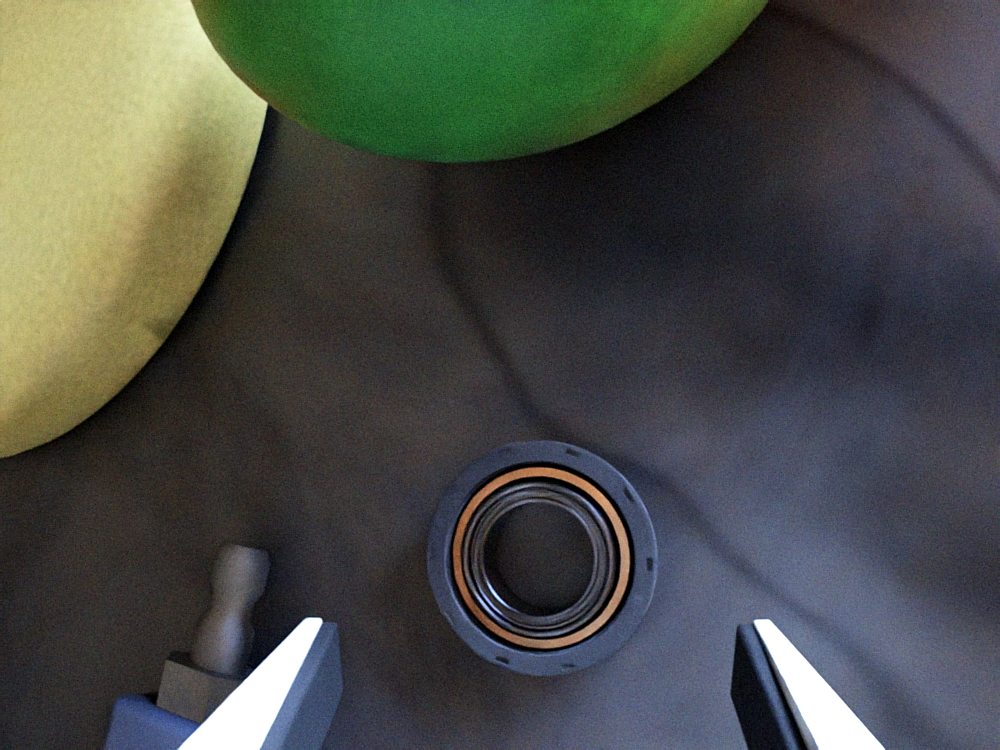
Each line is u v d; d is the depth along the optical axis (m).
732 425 0.124
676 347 0.128
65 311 0.138
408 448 0.142
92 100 0.135
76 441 0.168
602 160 0.132
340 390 0.147
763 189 0.124
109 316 0.140
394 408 0.144
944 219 0.114
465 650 0.138
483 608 0.129
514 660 0.128
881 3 0.117
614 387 0.131
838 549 0.118
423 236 0.143
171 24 0.132
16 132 0.142
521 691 0.134
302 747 0.085
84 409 0.159
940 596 0.113
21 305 0.139
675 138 0.128
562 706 0.132
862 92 0.118
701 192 0.127
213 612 0.142
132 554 0.162
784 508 0.121
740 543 0.123
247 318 0.154
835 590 0.118
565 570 0.133
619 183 0.131
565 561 0.133
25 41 0.143
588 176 0.133
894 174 0.117
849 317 0.118
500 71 0.073
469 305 0.140
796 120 0.122
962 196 0.113
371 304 0.146
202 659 0.139
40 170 0.139
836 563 0.118
